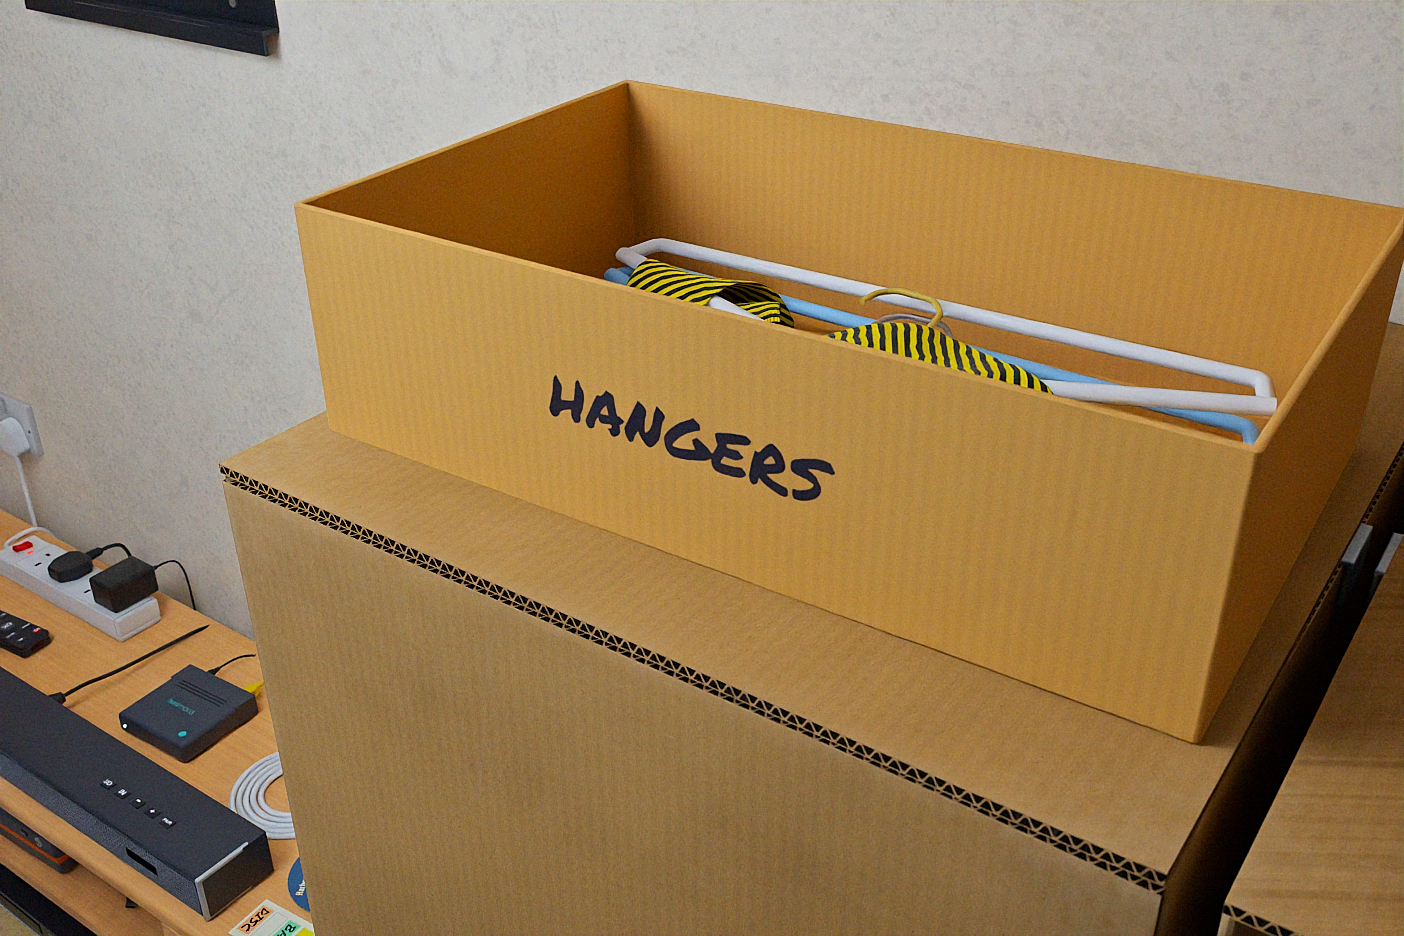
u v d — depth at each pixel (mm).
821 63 1066
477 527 678
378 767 768
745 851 612
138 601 1877
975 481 542
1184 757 532
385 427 737
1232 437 741
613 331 616
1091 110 959
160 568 2041
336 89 1397
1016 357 781
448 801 739
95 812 1499
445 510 692
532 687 653
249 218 1569
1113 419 498
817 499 591
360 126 1399
